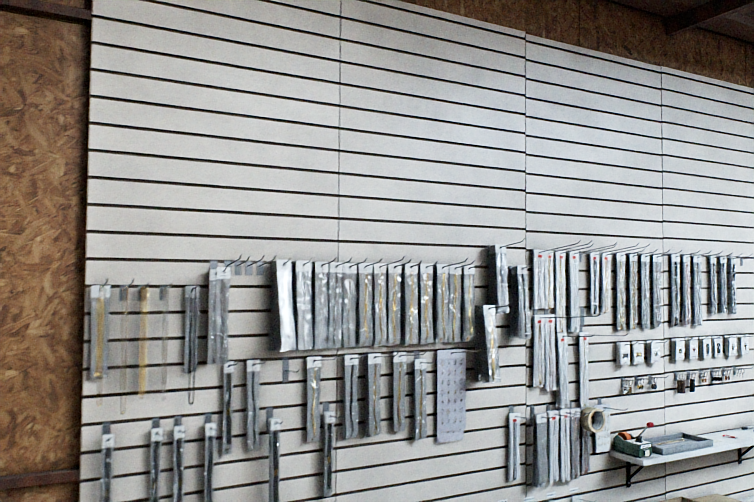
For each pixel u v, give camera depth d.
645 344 2.911
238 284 2.032
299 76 2.165
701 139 3.146
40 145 1.816
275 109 2.109
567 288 2.712
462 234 2.449
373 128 2.280
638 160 2.928
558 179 2.692
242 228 2.044
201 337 1.984
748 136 3.329
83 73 1.874
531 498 2.567
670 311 2.998
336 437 2.176
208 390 1.977
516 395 2.549
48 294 1.813
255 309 2.056
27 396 1.781
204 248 1.985
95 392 1.826
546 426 2.545
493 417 2.491
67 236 1.841
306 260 2.143
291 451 2.097
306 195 2.151
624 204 2.875
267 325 2.072
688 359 3.048
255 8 2.087
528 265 2.599
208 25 2.012
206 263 1.986
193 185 1.987
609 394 2.793
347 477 2.190
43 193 1.815
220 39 2.041
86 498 1.807
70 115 1.855
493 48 2.549
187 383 1.948
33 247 1.799
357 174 2.258
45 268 1.812
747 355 3.266
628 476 2.825
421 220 2.364
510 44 2.591
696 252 2.900
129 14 1.902
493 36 2.551
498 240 2.530
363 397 2.228
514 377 2.547
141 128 1.919
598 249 2.789
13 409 1.764
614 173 2.851
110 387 1.845
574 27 2.819
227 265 2.013
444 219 2.412
